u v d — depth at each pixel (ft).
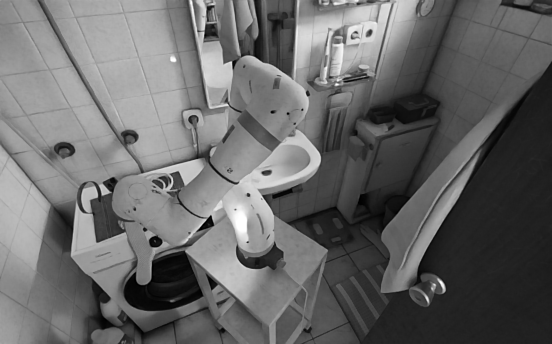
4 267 3.072
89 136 3.935
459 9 4.777
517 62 4.196
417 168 6.602
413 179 6.813
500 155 1.607
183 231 2.359
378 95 5.524
